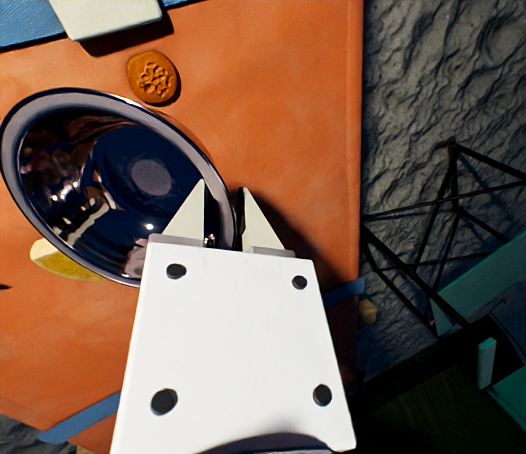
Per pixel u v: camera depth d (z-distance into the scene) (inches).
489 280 43.02
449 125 47.56
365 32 34.16
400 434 92.06
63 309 14.53
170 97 11.02
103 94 5.16
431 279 75.97
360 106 14.24
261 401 3.60
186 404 3.33
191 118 11.88
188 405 3.33
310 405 3.75
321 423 3.66
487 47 41.95
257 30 10.96
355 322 26.34
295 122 13.57
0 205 11.07
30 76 9.47
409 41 36.87
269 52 11.52
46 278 13.27
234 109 12.28
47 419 18.22
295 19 11.18
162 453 3.00
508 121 52.62
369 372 96.73
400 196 52.78
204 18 10.23
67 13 8.60
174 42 10.31
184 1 9.80
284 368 3.94
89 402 18.98
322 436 3.57
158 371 3.45
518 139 56.69
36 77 9.53
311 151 14.78
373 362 93.06
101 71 10.04
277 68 11.96
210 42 10.67
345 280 22.22
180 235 5.64
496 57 43.56
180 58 10.63
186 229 5.80
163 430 3.12
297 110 13.27
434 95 43.06
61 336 15.37
